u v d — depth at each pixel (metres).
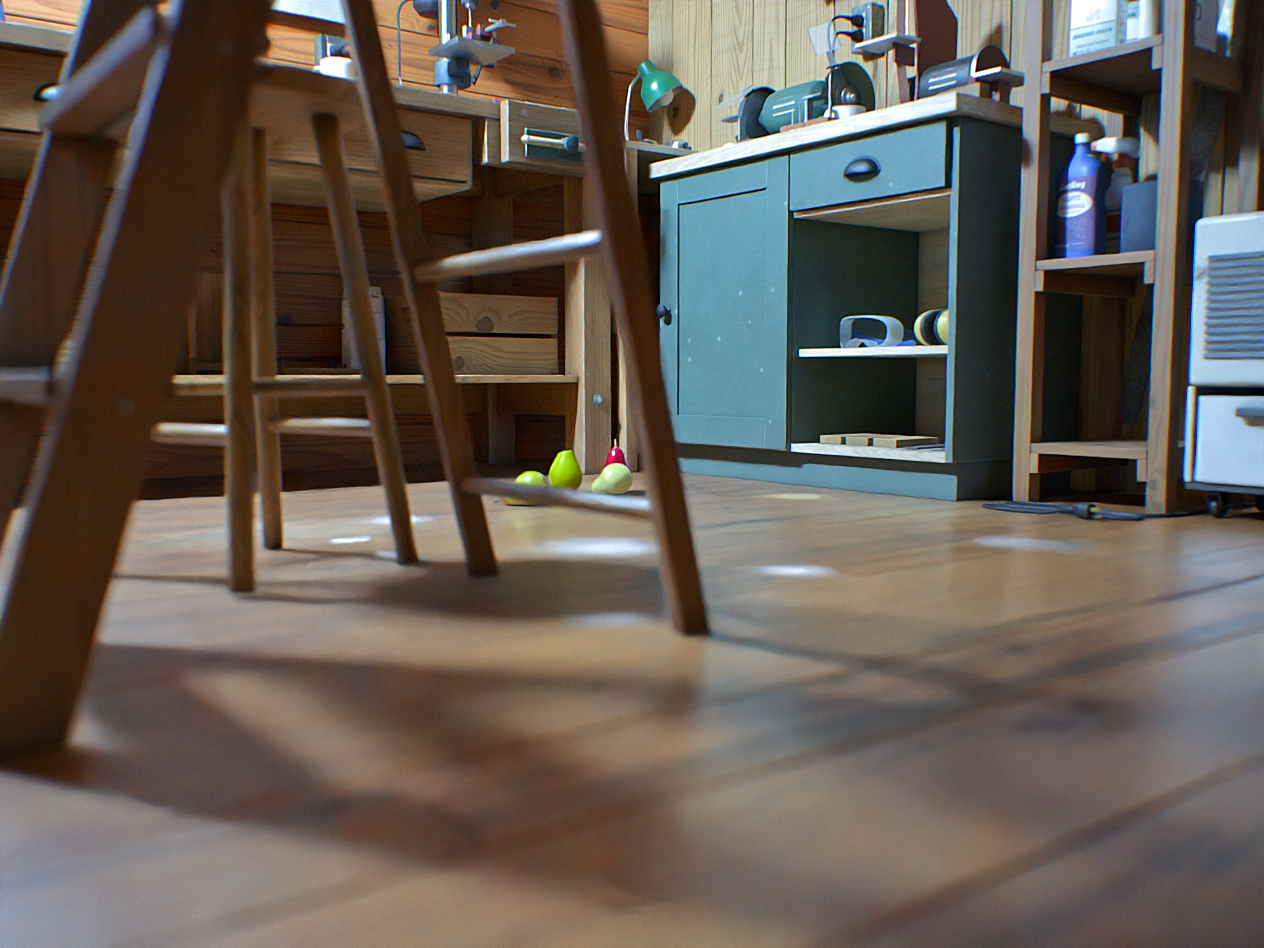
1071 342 2.529
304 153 2.466
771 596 1.333
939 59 2.636
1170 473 2.081
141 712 0.876
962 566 1.541
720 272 2.809
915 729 0.829
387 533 1.872
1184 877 0.584
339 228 1.487
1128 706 0.886
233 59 0.829
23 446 1.140
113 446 0.797
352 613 1.241
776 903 0.556
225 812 0.676
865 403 2.804
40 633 0.778
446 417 1.419
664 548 1.115
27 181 2.676
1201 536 1.825
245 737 0.813
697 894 0.566
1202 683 0.952
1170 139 2.035
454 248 3.356
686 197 2.884
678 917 0.542
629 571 1.505
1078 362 2.551
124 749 0.789
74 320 2.759
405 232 1.369
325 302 3.131
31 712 0.778
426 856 0.611
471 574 1.466
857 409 2.788
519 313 2.910
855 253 2.746
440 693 0.927
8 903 0.557
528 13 3.451
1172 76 2.026
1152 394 2.086
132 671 0.997
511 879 0.583
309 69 1.357
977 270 2.311
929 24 2.607
